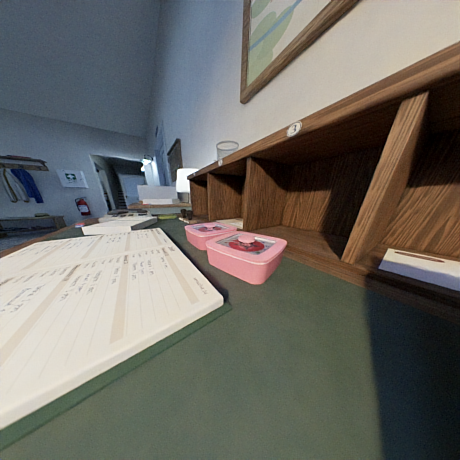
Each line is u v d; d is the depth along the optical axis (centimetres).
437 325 9.9
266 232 33.3
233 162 32.3
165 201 94.4
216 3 50.9
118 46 122.1
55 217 244.6
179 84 93.6
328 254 20.1
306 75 31.6
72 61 135.2
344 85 26.7
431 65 10.0
